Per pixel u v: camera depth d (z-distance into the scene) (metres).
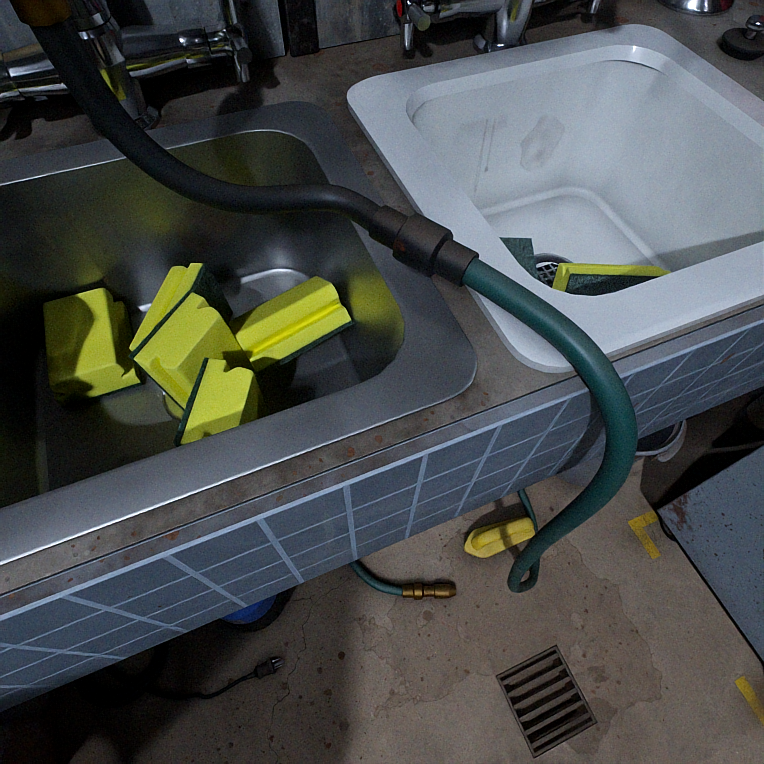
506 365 0.308
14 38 0.403
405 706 0.952
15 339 0.459
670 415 0.459
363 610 1.038
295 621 1.025
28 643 0.270
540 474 0.442
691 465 1.221
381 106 0.431
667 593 1.067
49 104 0.443
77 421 0.450
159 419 0.452
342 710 0.947
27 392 0.453
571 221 0.588
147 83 0.464
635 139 0.539
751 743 0.932
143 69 0.391
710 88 0.456
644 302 0.321
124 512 0.253
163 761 0.902
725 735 0.938
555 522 0.439
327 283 0.439
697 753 0.923
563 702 1.004
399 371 0.300
